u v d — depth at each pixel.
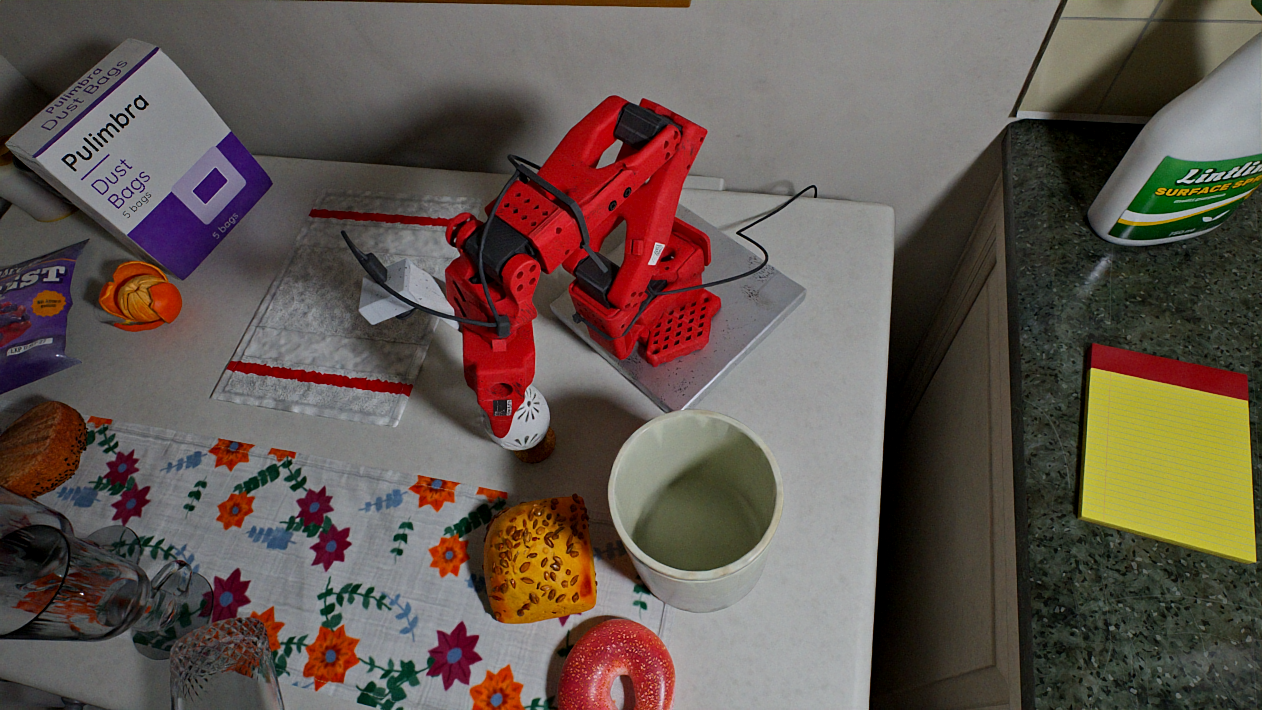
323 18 0.740
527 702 0.516
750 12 0.626
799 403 0.605
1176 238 0.557
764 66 0.673
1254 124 0.460
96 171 0.654
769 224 0.704
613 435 0.613
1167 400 0.496
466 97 0.796
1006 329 0.637
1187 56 0.566
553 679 0.522
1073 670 0.432
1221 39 0.549
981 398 0.684
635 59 0.699
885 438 1.232
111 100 0.644
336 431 0.653
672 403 0.600
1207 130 0.466
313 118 0.887
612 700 0.500
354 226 0.773
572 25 0.680
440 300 0.460
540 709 0.513
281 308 0.729
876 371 0.611
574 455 0.609
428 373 0.671
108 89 0.643
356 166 0.827
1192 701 0.415
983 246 0.745
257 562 0.598
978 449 0.672
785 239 0.692
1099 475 0.477
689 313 0.623
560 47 0.706
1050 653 0.443
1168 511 0.460
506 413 0.479
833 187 0.794
